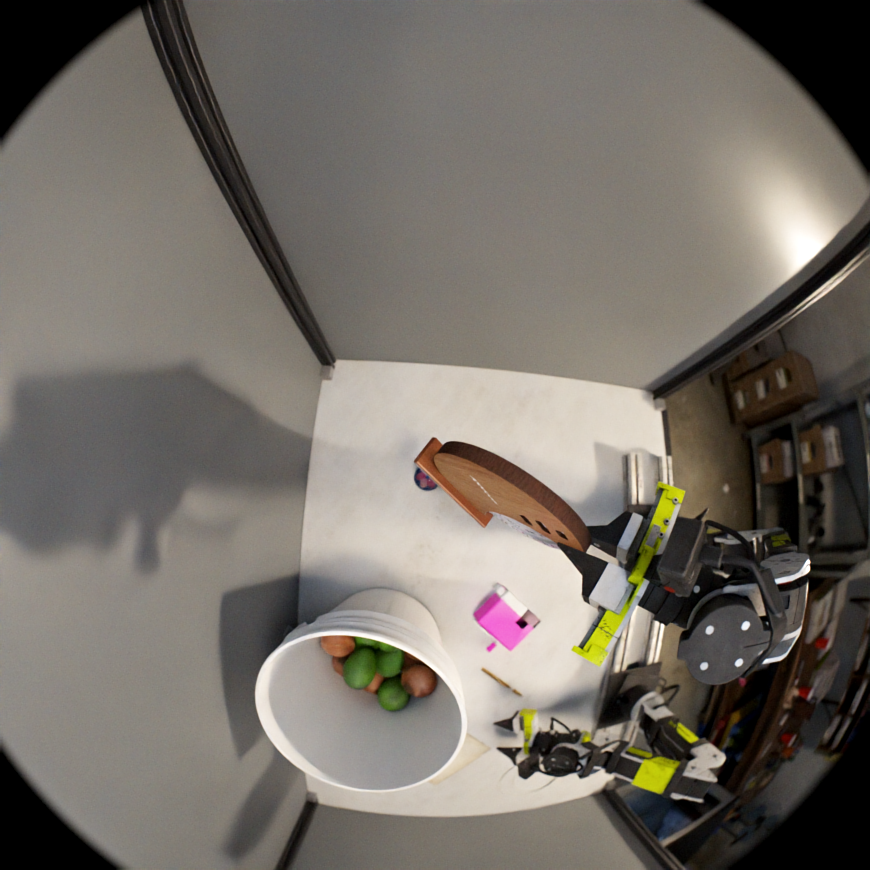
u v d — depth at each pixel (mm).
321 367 797
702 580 188
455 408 798
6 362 74
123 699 149
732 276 323
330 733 420
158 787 120
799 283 240
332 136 245
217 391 374
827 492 883
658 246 337
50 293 102
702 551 158
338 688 572
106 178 106
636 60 91
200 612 324
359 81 176
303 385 689
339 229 399
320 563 713
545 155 253
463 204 348
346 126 233
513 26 99
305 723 404
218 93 148
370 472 762
